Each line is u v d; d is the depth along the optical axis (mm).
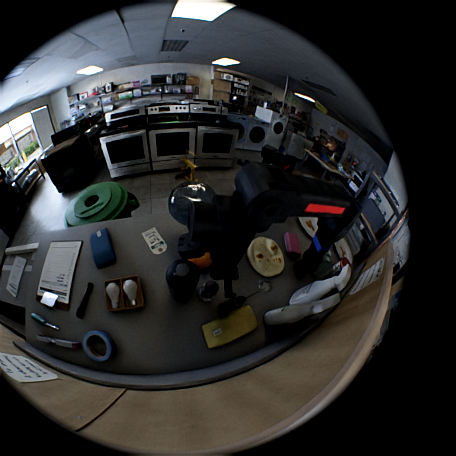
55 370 155
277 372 144
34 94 1063
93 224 602
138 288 438
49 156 1521
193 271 279
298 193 125
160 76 2982
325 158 1777
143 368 280
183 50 1545
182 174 2335
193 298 425
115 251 522
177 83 3343
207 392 161
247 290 433
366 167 1808
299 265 432
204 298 415
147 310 399
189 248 253
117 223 605
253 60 1408
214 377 211
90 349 281
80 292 413
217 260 271
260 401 76
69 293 401
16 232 1654
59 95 2313
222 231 196
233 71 3004
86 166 2175
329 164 1755
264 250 513
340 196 126
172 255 517
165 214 635
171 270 281
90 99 3071
